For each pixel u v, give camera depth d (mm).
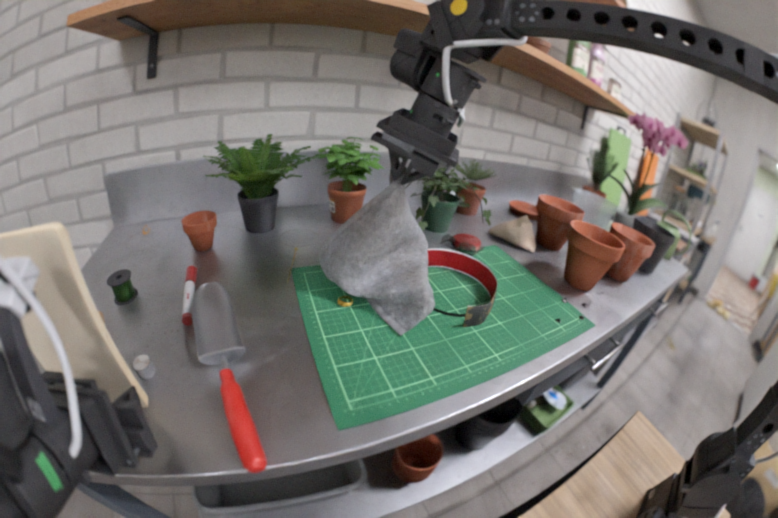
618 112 839
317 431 249
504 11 207
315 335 359
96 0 230
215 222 484
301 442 235
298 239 578
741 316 2153
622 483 274
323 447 235
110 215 517
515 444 896
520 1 202
